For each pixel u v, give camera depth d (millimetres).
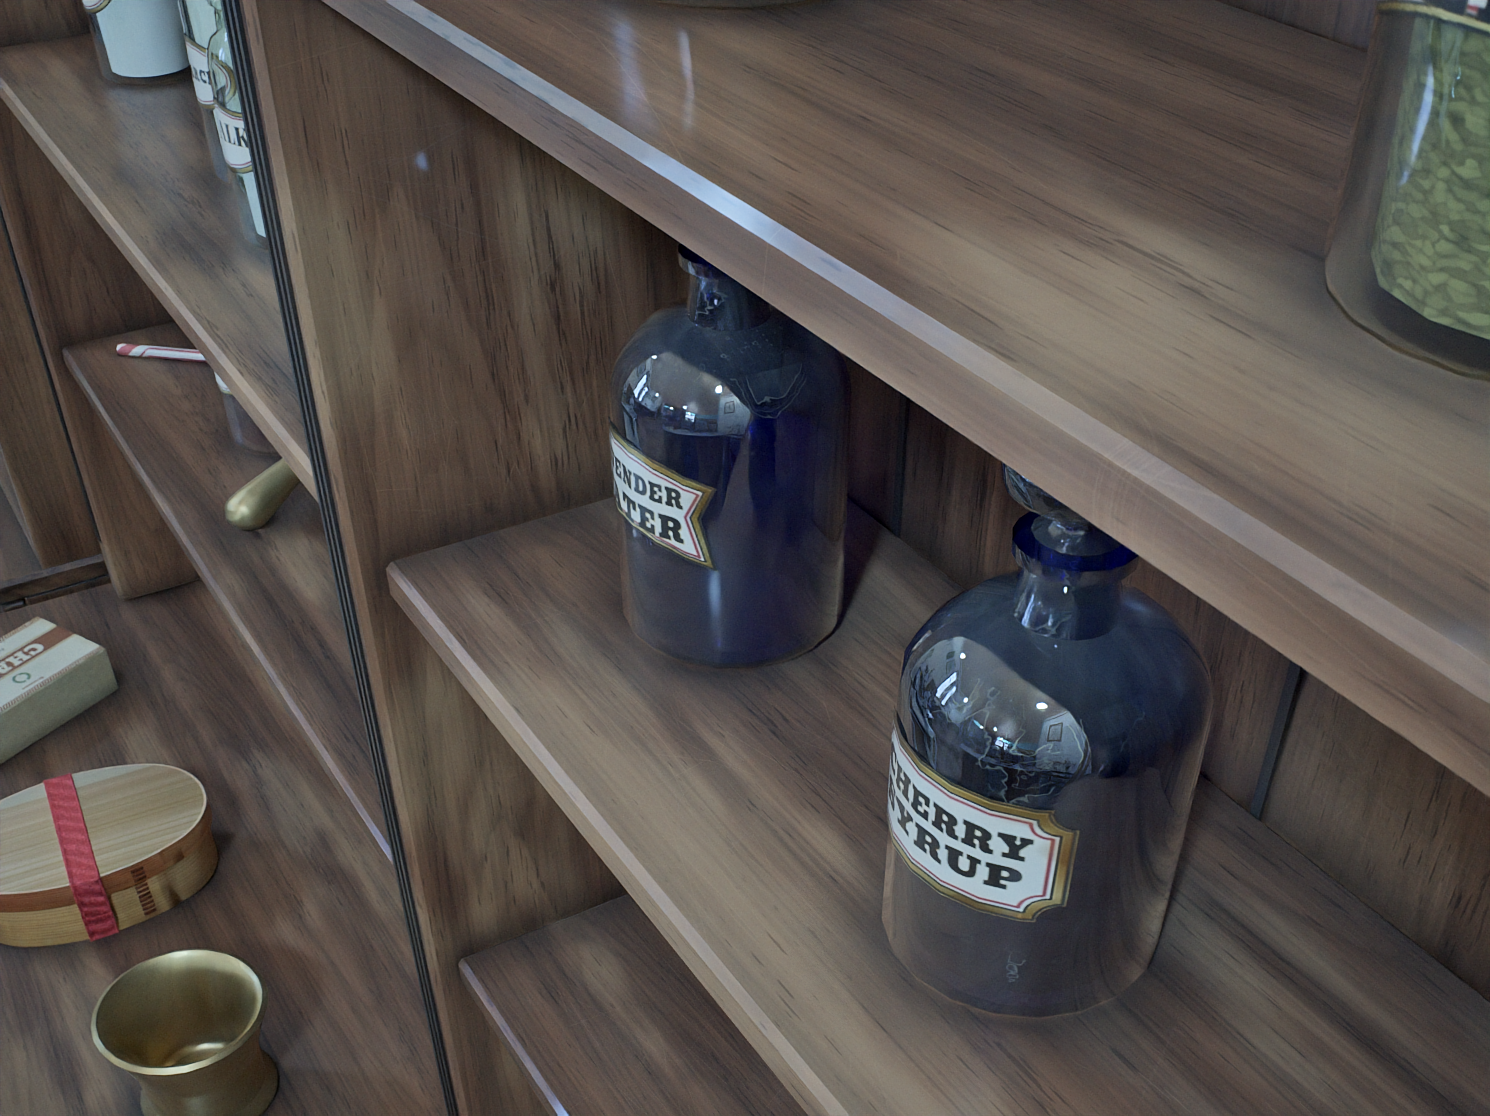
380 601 691
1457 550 233
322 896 1246
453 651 634
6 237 1327
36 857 1188
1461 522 239
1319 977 498
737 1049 792
